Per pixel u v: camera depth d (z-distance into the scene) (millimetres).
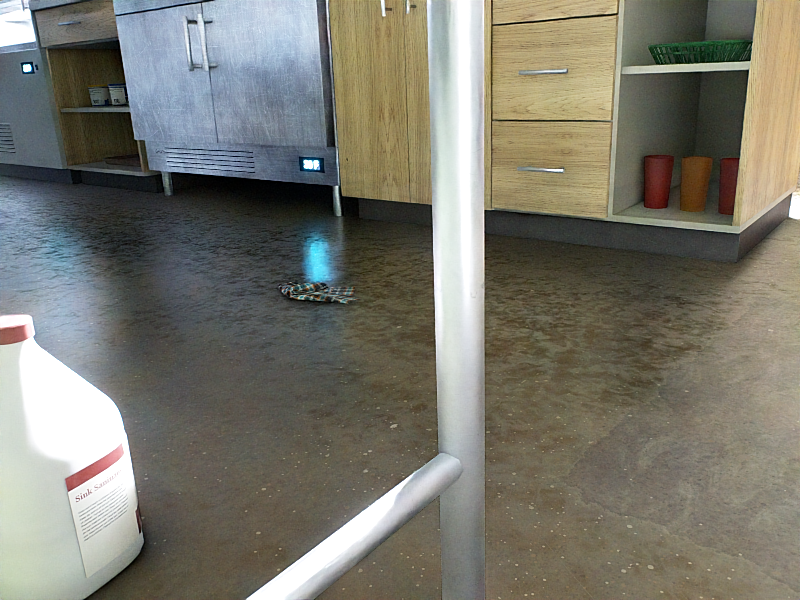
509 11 1872
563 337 1318
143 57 2918
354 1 2185
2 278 1908
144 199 3146
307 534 778
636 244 1907
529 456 917
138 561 746
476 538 551
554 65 1834
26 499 631
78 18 3186
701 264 1758
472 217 470
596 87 1780
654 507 800
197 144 2928
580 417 1013
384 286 1687
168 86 2864
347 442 971
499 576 701
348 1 2200
